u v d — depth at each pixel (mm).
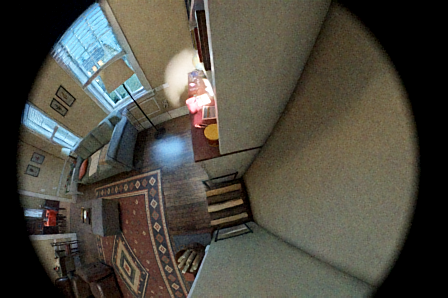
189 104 613
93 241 898
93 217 765
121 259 863
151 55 670
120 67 452
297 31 62
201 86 857
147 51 599
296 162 324
